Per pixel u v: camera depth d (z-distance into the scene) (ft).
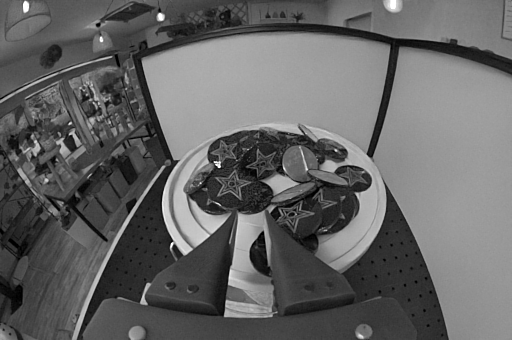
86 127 9.132
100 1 2.934
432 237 1.282
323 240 0.531
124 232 1.896
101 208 5.192
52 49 2.928
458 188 0.996
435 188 1.318
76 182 3.673
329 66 2.015
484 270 0.541
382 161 2.463
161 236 1.884
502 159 0.513
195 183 0.664
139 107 13.261
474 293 0.557
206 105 2.498
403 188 1.911
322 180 0.598
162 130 2.801
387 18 3.546
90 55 6.681
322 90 2.248
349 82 2.119
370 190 0.661
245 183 0.639
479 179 0.752
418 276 1.219
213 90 2.342
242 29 1.726
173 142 2.961
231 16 9.518
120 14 3.041
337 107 2.387
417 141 1.605
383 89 2.094
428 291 1.056
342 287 0.191
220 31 1.728
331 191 0.555
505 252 0.390
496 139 0.558
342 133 2.657
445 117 1.113
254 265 0.429
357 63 1.926
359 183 0.679
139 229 1.951
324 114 2.482
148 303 0.165
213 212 0.589
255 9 9.540
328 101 2.344
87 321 0.870
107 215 5.493
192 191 0.649
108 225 5.307
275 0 8.670
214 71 2.158
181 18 7.629
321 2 8.518
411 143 1.724
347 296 0.181
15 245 2.702
